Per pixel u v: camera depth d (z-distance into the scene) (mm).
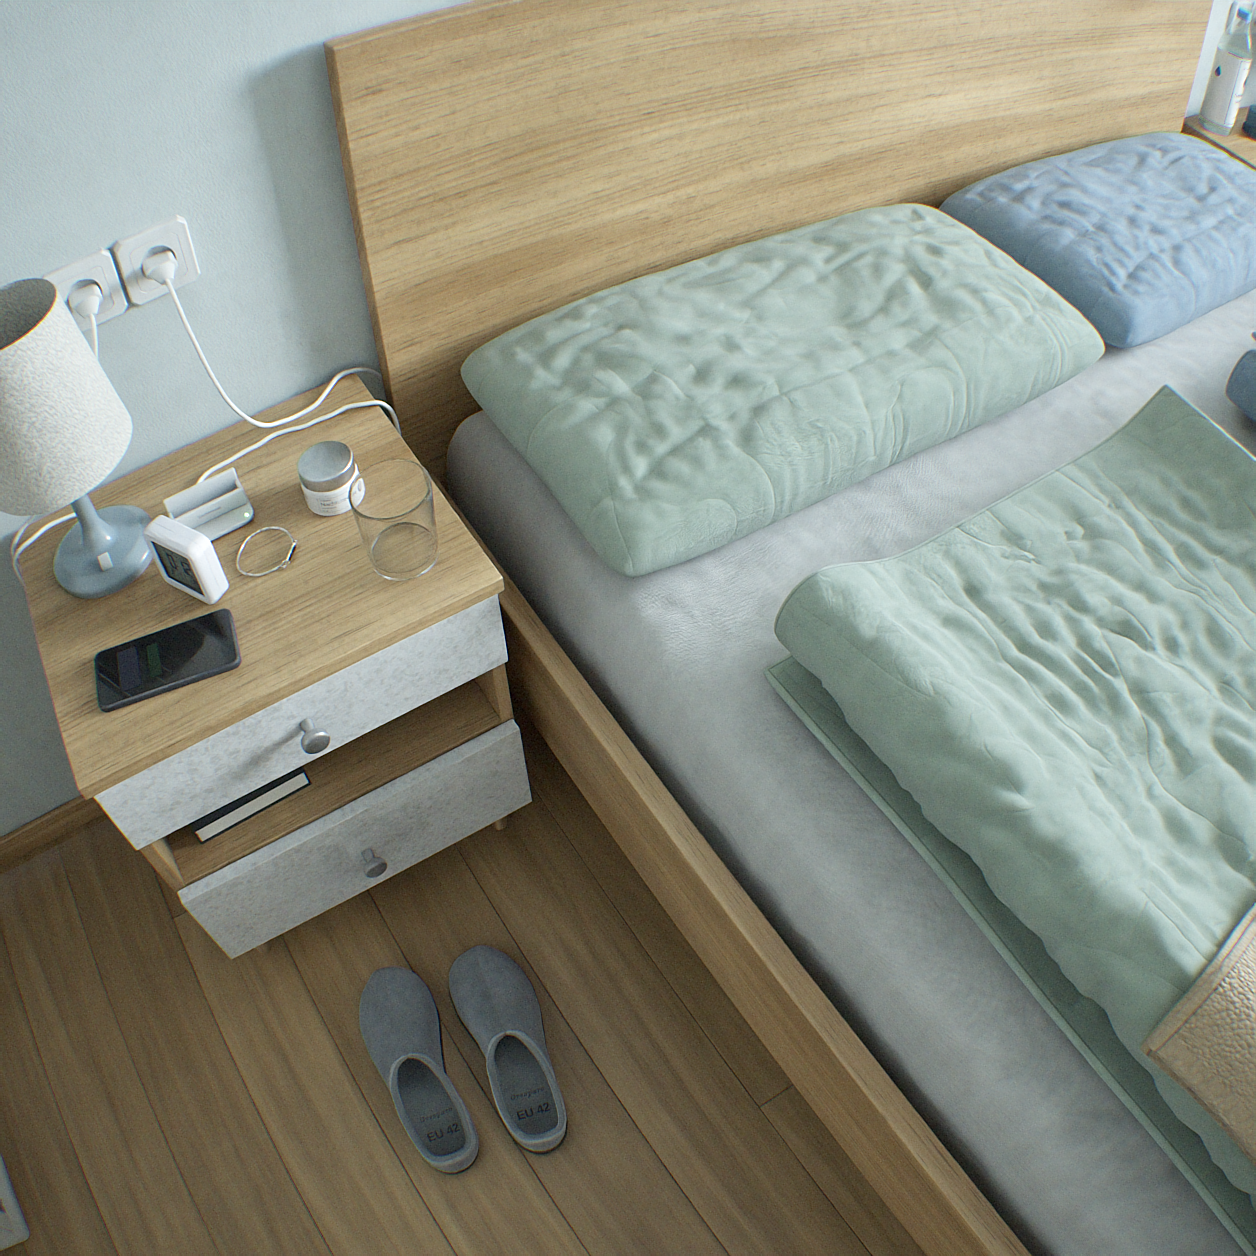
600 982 1336
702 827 1087
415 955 1355
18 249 869
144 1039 1256
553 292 1271
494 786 1283
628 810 1120
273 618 990
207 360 1102
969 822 805
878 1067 880
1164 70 1615
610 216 1234
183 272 997
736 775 991
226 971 1327
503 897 1410
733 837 1027
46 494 864
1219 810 813
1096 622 949
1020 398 1219
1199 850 798
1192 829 805
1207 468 1055
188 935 1357
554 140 1110
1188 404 1081
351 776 1181
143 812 944
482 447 1255
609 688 1163
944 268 1244
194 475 1116
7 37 714
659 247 1314
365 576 1022
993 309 1202
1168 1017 657
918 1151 829
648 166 1209
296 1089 1230
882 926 880
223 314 1074
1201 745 855
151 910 1377
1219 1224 677
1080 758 843
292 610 996
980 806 796
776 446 1058
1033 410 1285
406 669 1035
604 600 1110
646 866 1160
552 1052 1275
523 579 1266
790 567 1116
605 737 1099
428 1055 1200
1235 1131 598
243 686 941
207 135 915
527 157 1108
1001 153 1545
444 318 1205
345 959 1347
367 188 1023
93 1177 1125
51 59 757
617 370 1118
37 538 1062
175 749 912
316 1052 1264
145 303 1004
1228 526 1023
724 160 1265
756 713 1005
